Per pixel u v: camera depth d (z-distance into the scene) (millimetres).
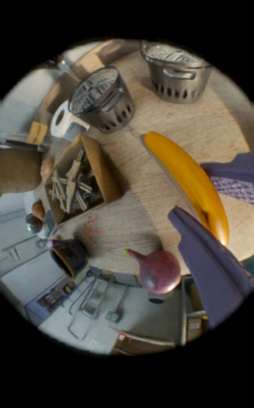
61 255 156
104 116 96
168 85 63
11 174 161
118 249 187
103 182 122
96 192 159
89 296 1188
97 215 191
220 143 81
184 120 96
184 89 59
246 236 75
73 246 195
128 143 138
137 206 152
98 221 194
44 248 1878
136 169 142
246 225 76
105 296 1113
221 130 75
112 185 142
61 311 729
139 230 158
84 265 192
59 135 136
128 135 135
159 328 444
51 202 200
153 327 481
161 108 104
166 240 141
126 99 87
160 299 738
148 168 134
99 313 811
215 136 82
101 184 116
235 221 87
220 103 58
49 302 1659
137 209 153
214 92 55
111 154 154
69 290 2688
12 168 162
